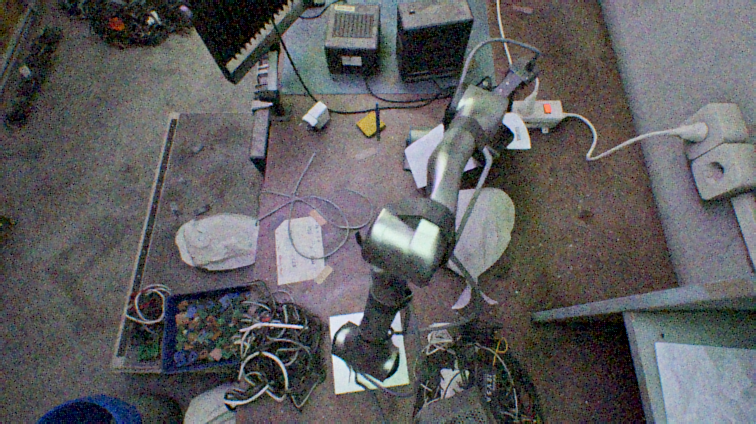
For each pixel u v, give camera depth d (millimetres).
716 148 657
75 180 1840
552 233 831
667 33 826
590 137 918
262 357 714
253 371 732
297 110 945
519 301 779
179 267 1519
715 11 706
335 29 910
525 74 619
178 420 1433
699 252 744
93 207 1790
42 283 1663
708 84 722
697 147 697
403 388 721
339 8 933
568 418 704
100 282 1664
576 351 745
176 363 1349
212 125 1756
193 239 1485
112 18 2045
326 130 924
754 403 427
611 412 707
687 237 774
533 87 970
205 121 1763
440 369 733
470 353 694
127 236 1739
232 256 1494
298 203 856
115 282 1664
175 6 2125
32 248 1719
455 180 353
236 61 2098
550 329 760
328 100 955
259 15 760
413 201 351
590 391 720
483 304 777
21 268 1686
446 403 630
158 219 1592
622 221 841
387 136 918
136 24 2154
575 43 1021
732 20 671
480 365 673
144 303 1422
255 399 714
